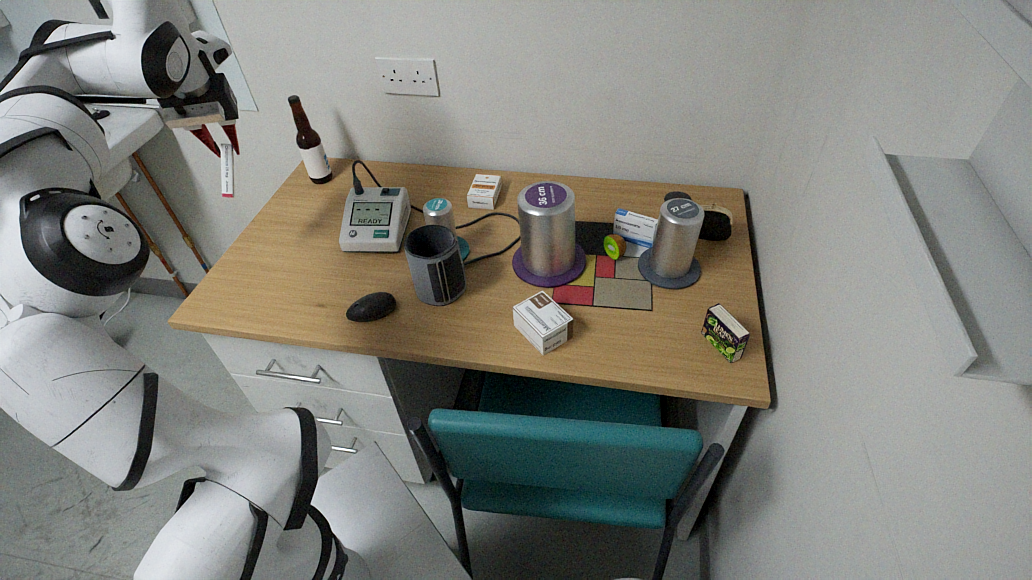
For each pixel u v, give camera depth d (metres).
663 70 1.247
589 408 1.275
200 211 1.871
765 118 1.281
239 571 0.602
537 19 1.219
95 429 0.540
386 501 1.004
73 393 0.530
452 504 1.165
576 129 1.391
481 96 1.376
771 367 1.058
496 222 1.342
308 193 1.456
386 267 1.246
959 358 0.349
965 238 0.437
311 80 1.433
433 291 1.123
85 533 1.603
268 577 0.655
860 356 0.691
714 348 1.053
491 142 1.464
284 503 0.648
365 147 1.553
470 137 1.466
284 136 1.579
